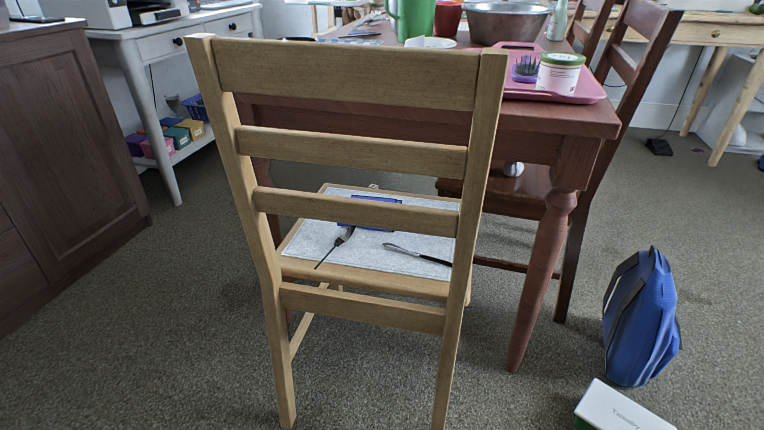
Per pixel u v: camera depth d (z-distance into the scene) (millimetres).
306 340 1219
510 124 726
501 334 1245
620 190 2006
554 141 762
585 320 1295
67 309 1314
